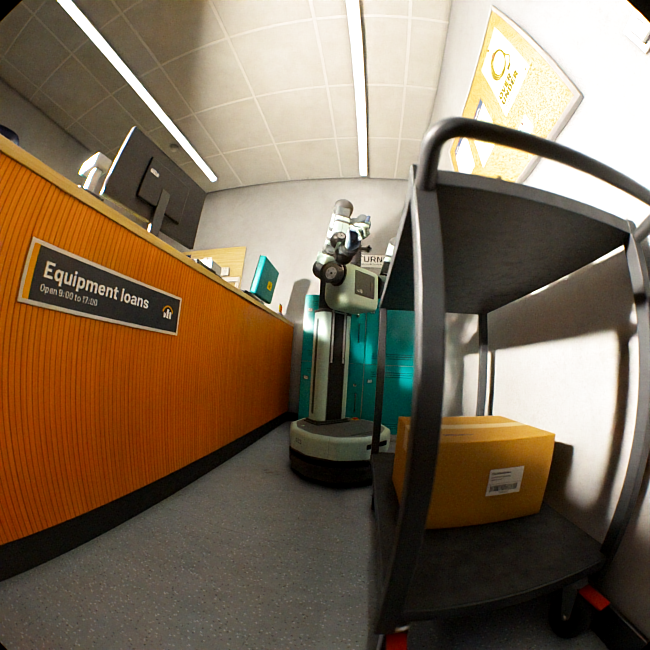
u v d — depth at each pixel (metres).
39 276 0.337
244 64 1.223
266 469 1.216
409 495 0.243
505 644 0.180
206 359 1.082
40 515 0.262
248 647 0.244
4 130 0.155
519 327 0.779
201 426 1.030
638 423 0.204
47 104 0.862
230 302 1.280
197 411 1.006
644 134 0.136
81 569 0.271
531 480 0.407
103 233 0.508
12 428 0.257
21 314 0.301
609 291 0.354
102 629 0.150
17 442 0.262
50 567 0.213
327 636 0.295
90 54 0.664
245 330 1.474
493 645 0.190
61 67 0.609
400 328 1.925
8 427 0.247
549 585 0.179
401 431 0.657
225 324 1.242
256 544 0.610
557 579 0.180
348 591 0.439
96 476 0.471
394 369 1.895
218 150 2.178
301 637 0.289
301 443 1.144
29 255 0.302
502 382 0.880
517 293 0.655
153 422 0.738
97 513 0.442
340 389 1.417
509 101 0.569
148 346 0.730
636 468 0.182
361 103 1.571
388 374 1.896
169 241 2.917
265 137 2.051
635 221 0.243
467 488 0.429
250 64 1.230
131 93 1.222
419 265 0.274
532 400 0.661
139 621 0.219
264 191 2.788
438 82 1.268
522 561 0.258
